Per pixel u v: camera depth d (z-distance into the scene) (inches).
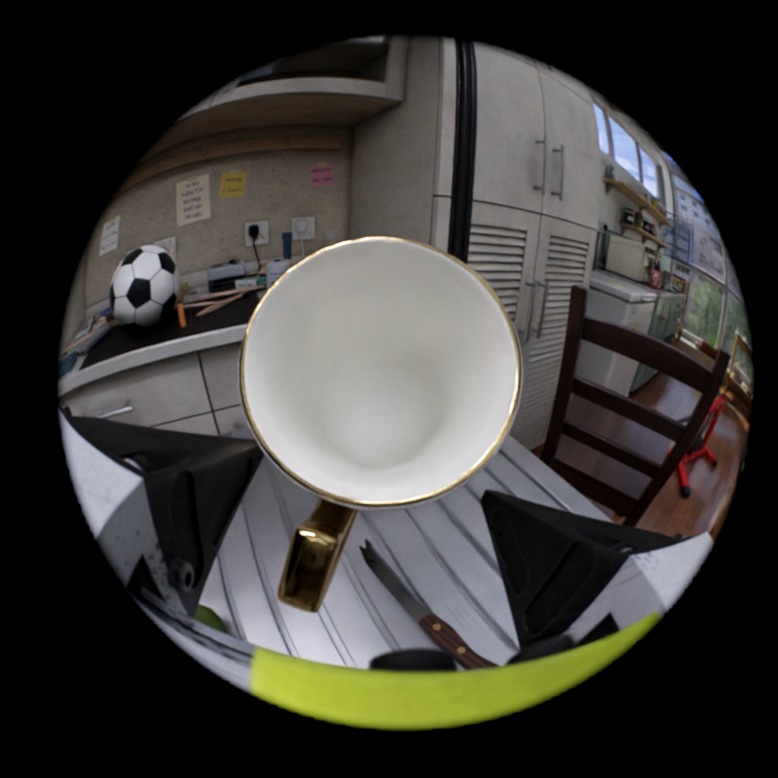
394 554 14.17
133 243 28.54
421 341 6.29
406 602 11.64
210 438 2.89
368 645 9.92
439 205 27.50
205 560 2.01
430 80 21.76
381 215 36.24
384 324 6.13
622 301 57.82
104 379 17.99
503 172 28.95
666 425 23.64
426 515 16.39
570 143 31.17
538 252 36.77
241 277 33.78
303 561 2.68
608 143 69.41
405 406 7.51
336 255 4.13
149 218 28.44
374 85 23.67
